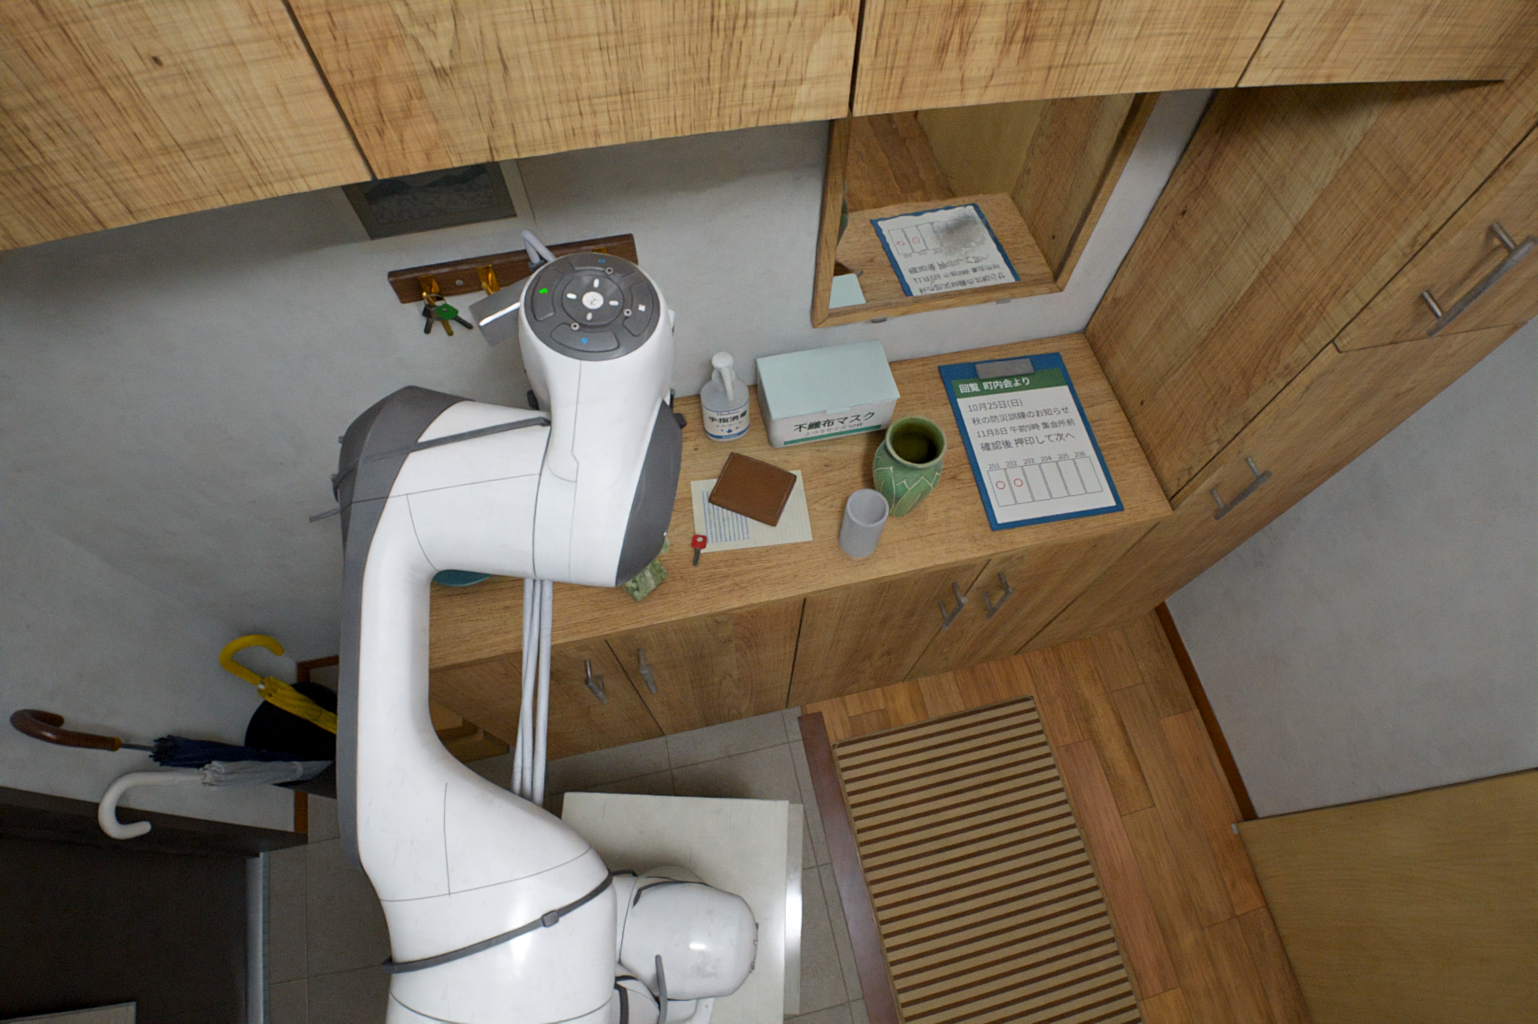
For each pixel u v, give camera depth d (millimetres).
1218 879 1803
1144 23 470
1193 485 1144
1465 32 520
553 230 913
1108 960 1712
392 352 1028
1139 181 1062
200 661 1518
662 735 1832
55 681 1129
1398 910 1364
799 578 1124
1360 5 484
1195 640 1972
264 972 1629
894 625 1416
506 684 1200
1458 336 868
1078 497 1199
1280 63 519
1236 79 526
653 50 421
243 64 369
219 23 348
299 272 872
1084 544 1248
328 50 375
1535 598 1067
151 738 1325
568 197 876
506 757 1878
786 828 1092
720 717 1795
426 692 400
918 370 1305
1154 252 1124
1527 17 515
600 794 1103
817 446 1228
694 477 1194
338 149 425
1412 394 1003
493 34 391
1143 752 1942
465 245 901
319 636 1799
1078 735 1957
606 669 1248
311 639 1804
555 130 451
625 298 380
